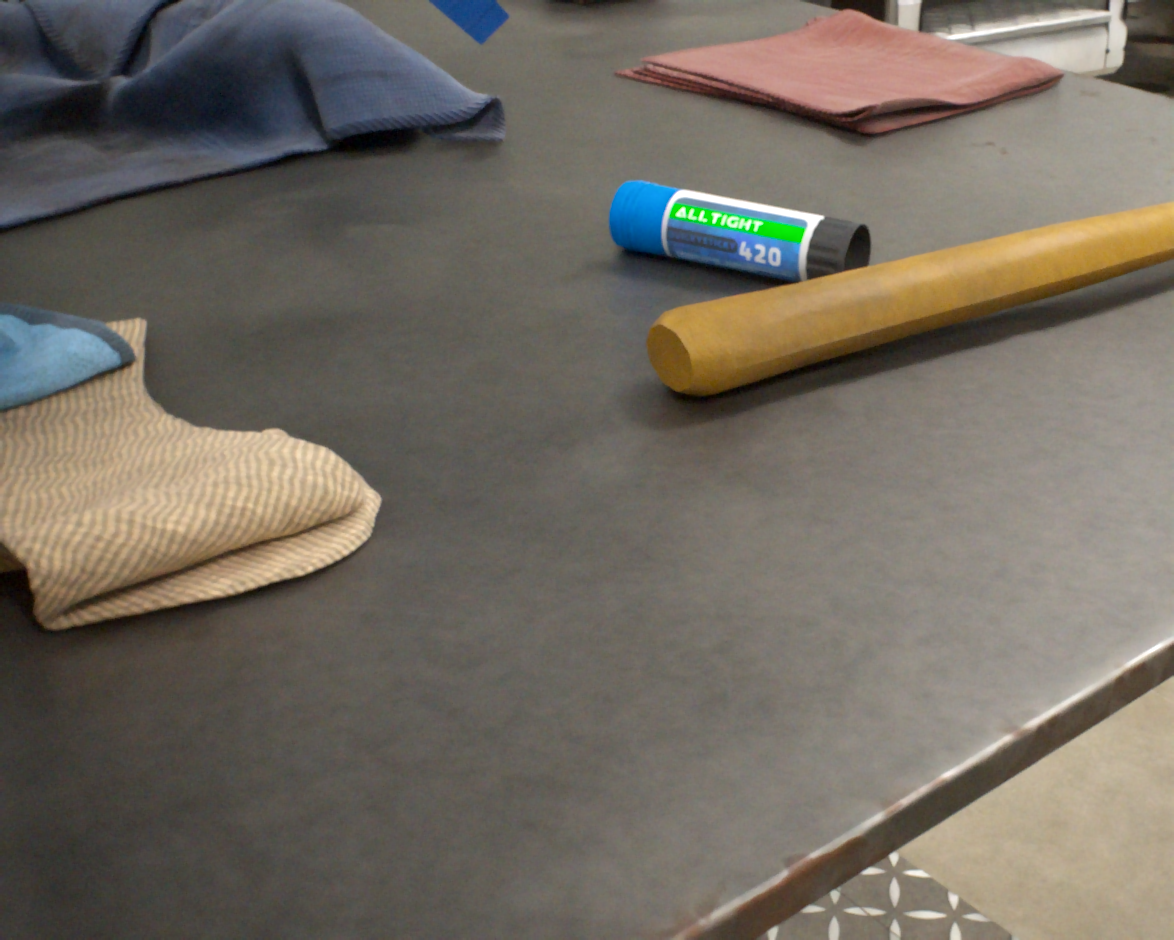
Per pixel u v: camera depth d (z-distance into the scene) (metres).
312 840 0.290
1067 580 0.390
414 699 0.331
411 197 0.628
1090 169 0.719
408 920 0.273
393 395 0.463
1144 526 0.417
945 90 0.806
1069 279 0.544
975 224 0.637
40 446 0.416
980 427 0.466
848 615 0.370
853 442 0.452
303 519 0.377
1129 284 0.584
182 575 0.363
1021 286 0.530
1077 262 0.546
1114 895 1.528
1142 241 0.566
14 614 0.350
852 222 0.550
